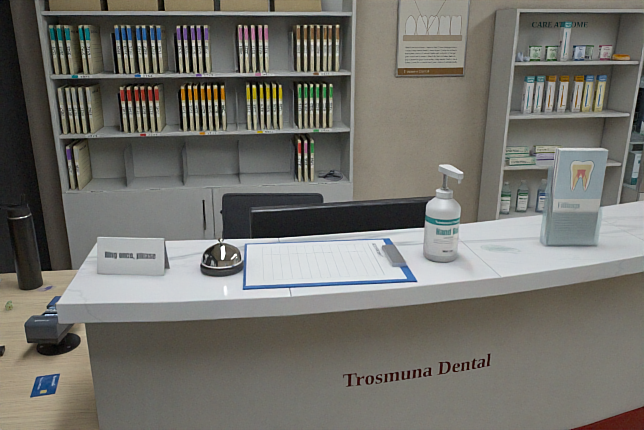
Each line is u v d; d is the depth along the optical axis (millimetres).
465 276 1073
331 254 1171
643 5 3437
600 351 1424
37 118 3165
